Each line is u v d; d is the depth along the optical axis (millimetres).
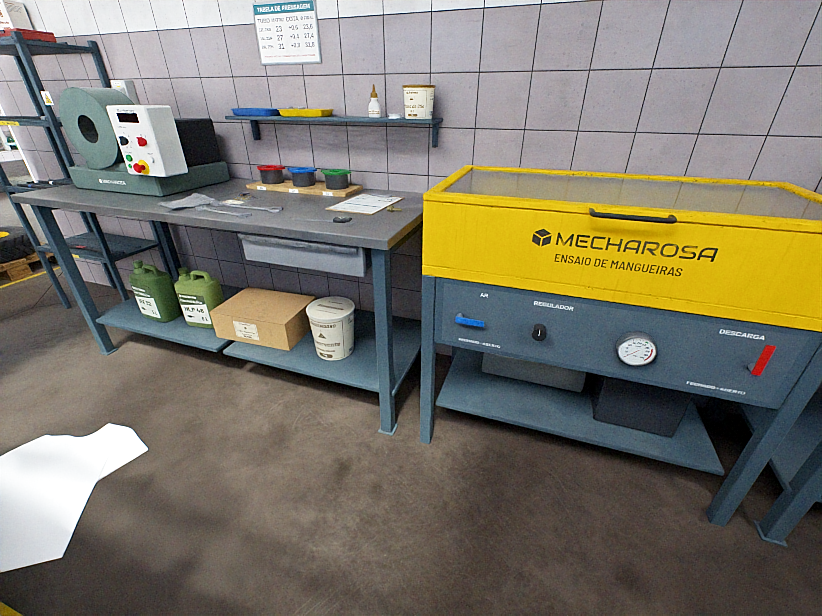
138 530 1276
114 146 1593
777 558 1201
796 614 1071
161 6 1779
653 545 1236
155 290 1938
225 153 2033
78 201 1602
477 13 1390
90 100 1524
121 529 1279
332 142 1803
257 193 1742
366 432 1652
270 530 1277
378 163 1775
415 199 1643
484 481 1442
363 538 1254
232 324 1835
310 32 1604
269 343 1823
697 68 1260
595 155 1470
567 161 1511
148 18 1828
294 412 1757
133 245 2409
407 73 1559
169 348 2206
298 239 1308
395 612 1073
